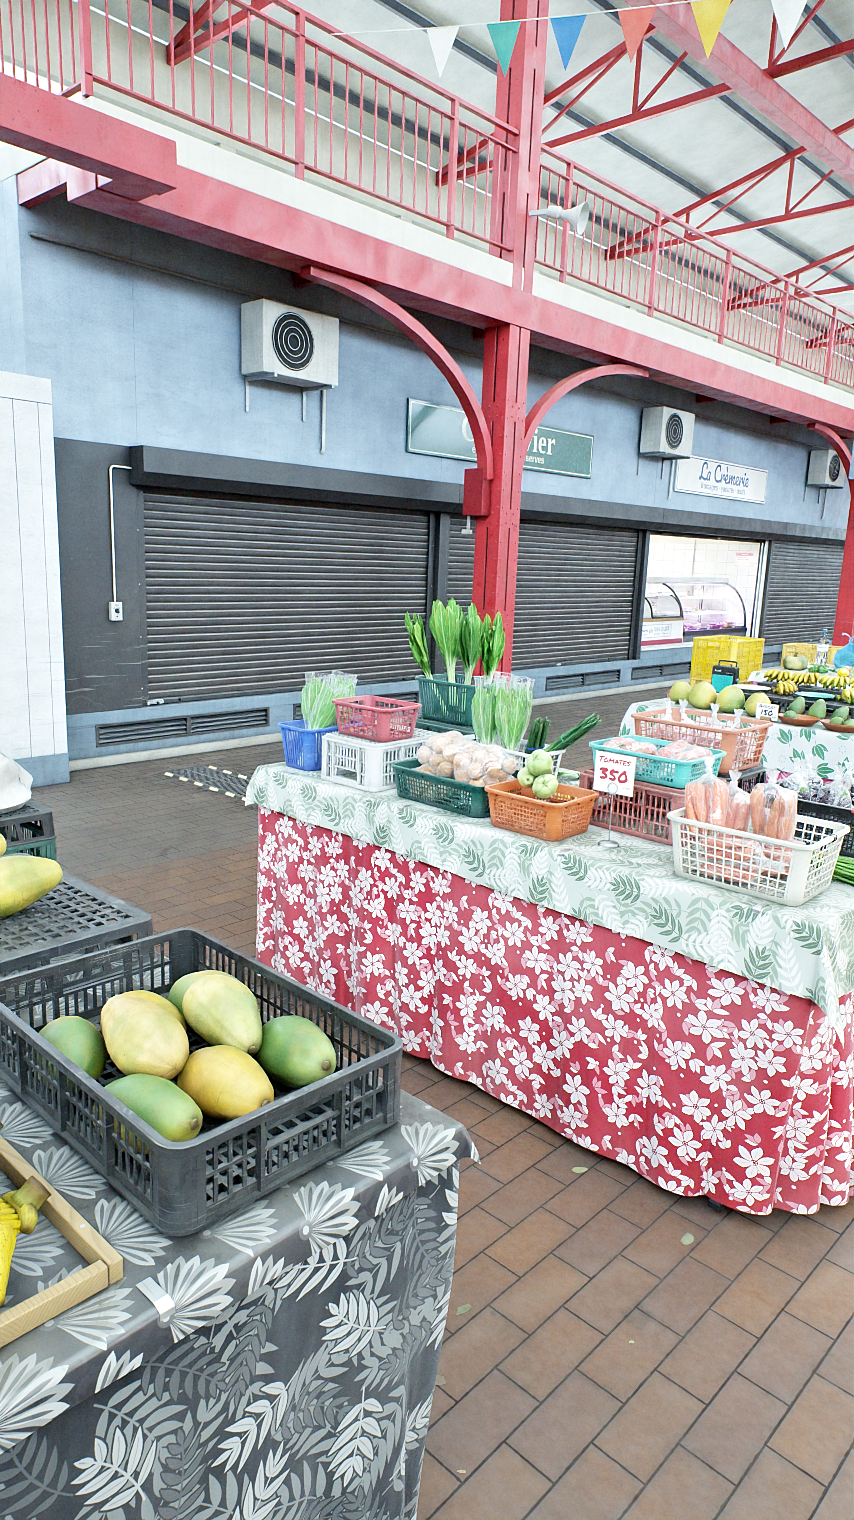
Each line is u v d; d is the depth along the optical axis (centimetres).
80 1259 113.9
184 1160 114.8
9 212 657.8
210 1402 115.2
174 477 746.7
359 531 928.8
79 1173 129.3
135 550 752.6
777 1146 250.0
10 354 683.7
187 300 749.6
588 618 1236.6
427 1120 144.0
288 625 884.8
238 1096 133.6
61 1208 118.3
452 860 308.1
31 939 181.2
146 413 740.3
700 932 249.2
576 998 280.9
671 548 1687.3
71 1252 115.0
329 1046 144.3
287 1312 122.4
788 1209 256.6
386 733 343.3
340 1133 133.4
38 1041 137.4
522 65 827.6
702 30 577.2
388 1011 339.2
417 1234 140.5
